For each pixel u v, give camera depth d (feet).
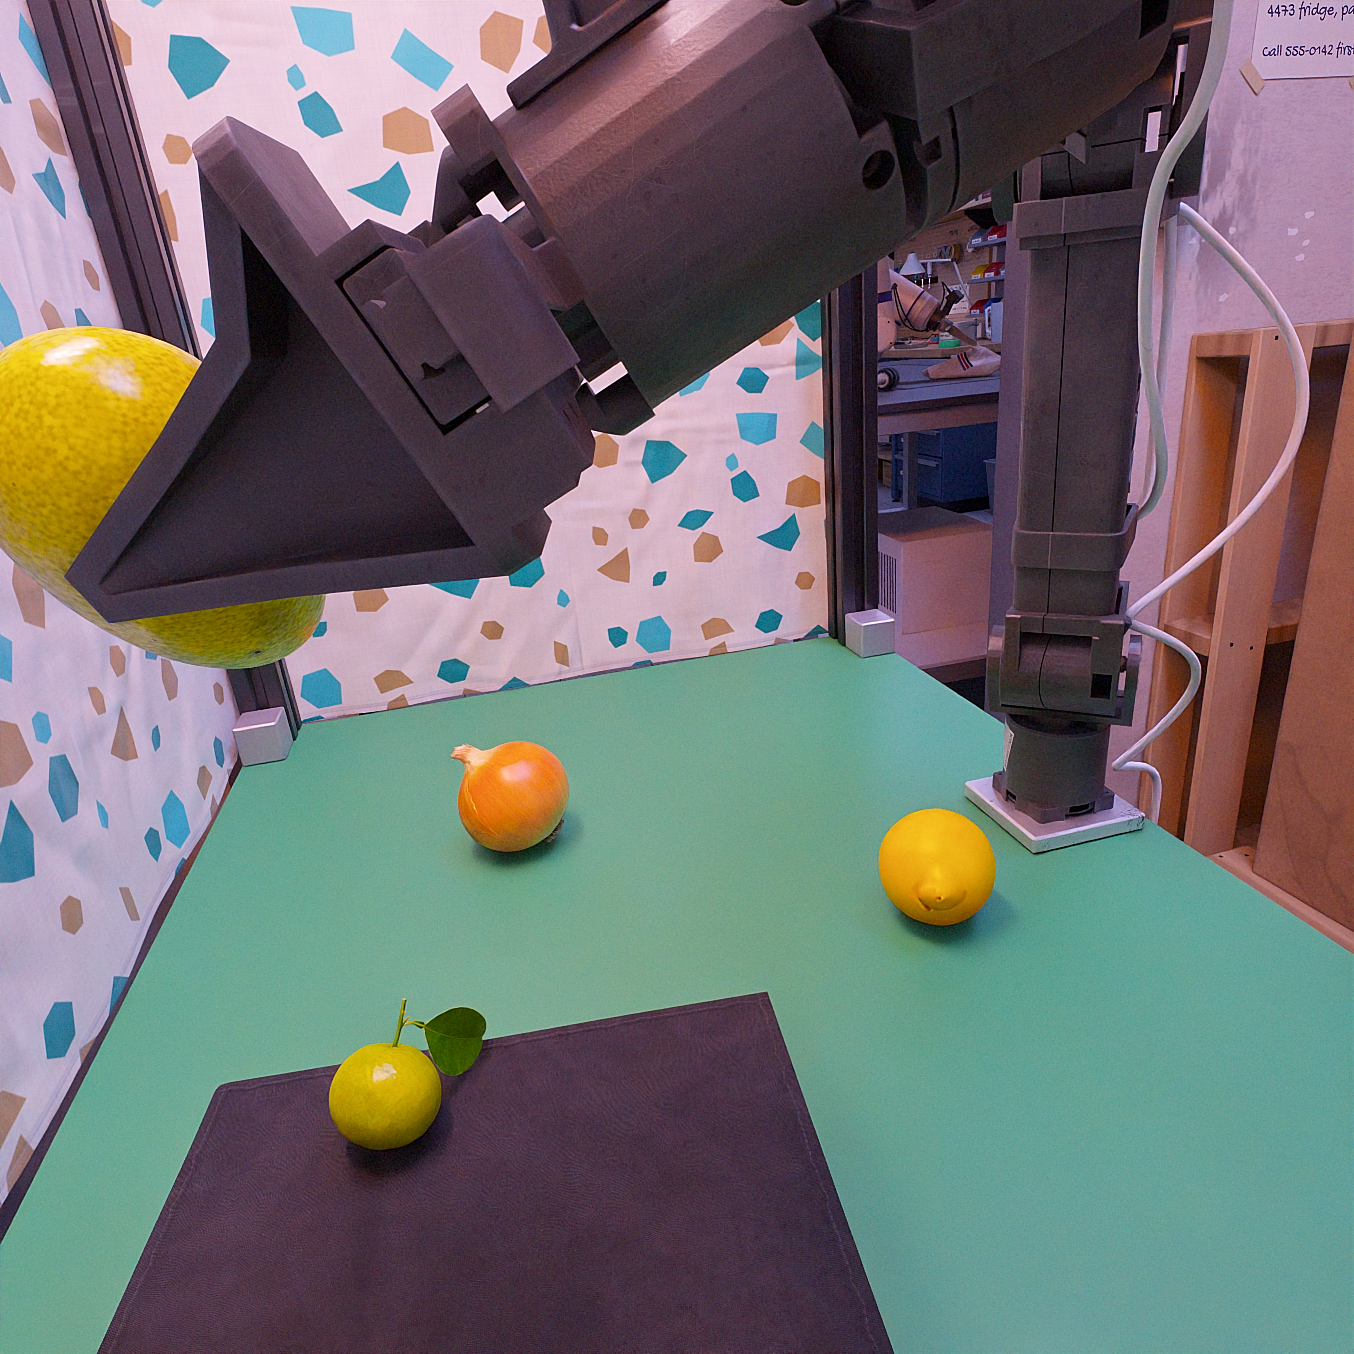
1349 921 4.372
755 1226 1.064
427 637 2.745
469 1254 1.062
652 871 1.799
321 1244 1.091
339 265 0.328
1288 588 5.403
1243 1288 0.952
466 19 2.219
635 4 0.459
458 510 0.366
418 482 0.447
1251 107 4.301
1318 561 4.177
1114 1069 1.237
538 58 2.294
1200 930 1.489
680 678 2.802
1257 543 4.632
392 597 2.666
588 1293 1.006
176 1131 1.280
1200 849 5.287
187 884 1.909
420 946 1.635
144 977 1.621
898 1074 1.262
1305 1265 0.969
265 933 1.716
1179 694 5.373
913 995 1.406
